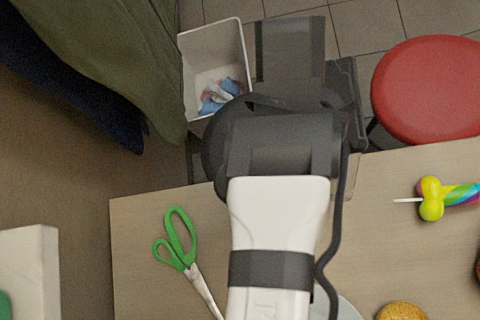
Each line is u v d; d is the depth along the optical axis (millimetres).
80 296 645
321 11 1391
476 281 511
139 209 680
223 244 626
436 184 513
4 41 420
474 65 806
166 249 655
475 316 506
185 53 1382
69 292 617
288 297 205
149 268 659
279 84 279
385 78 861
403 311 508
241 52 1399
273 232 221
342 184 263
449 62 822
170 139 715
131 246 675
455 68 817
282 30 262
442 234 533
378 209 563
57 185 623
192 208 650
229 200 241
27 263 227
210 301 613
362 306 553
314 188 225
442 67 825
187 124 811
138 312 655
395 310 513
